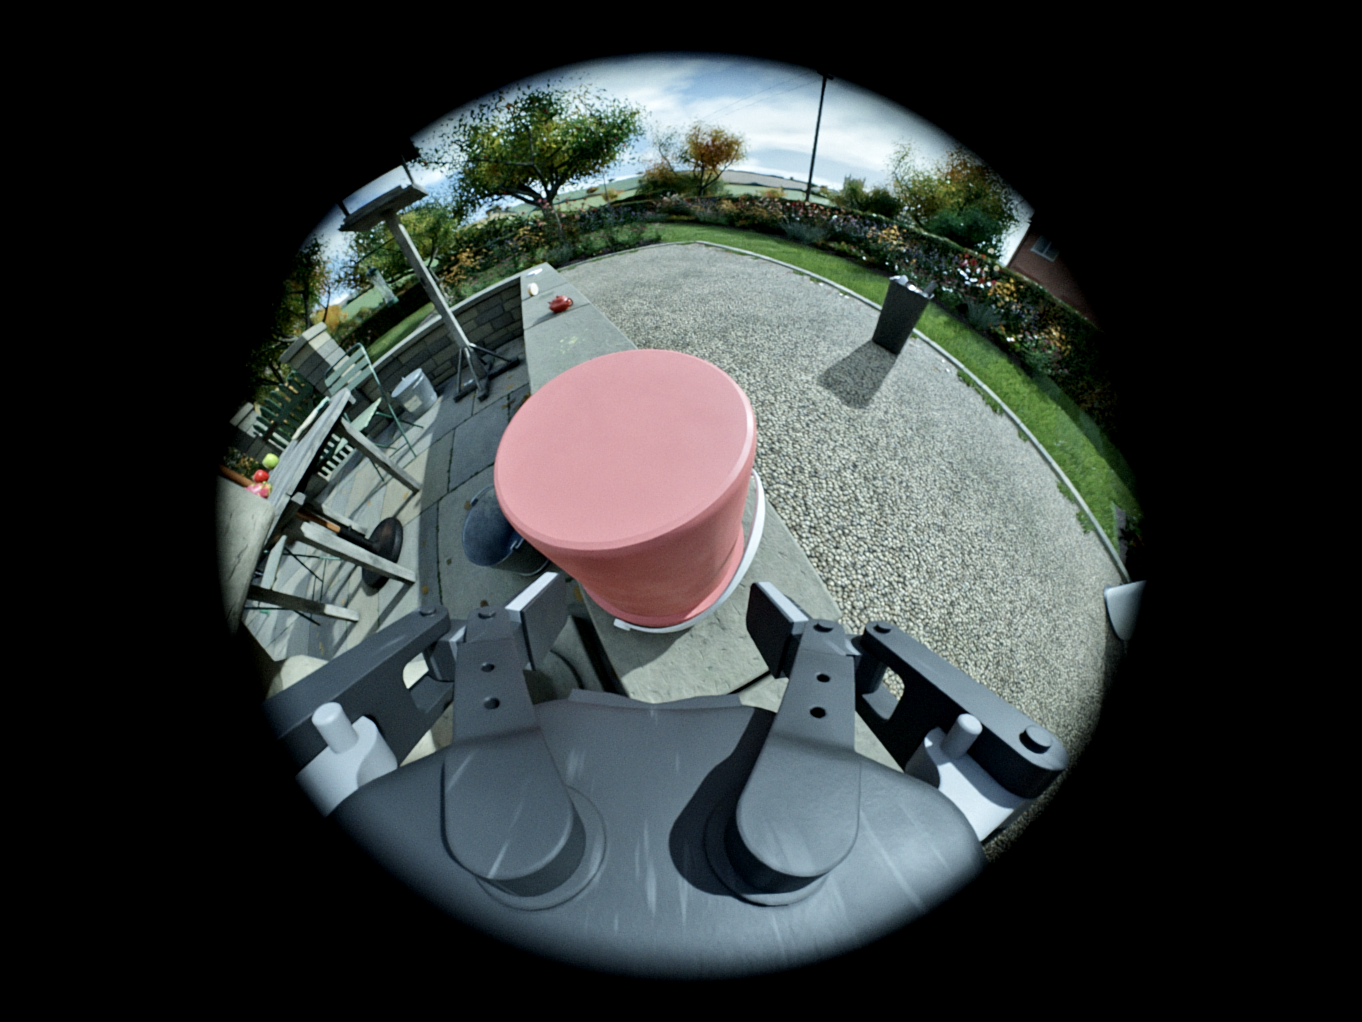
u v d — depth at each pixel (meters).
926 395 1.117
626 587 0.146
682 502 0.109
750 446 0.121
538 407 0.144
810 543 0.779
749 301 1.616
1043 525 0.687
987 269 1.536
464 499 1.059
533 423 0.138
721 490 0.111
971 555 0.692
